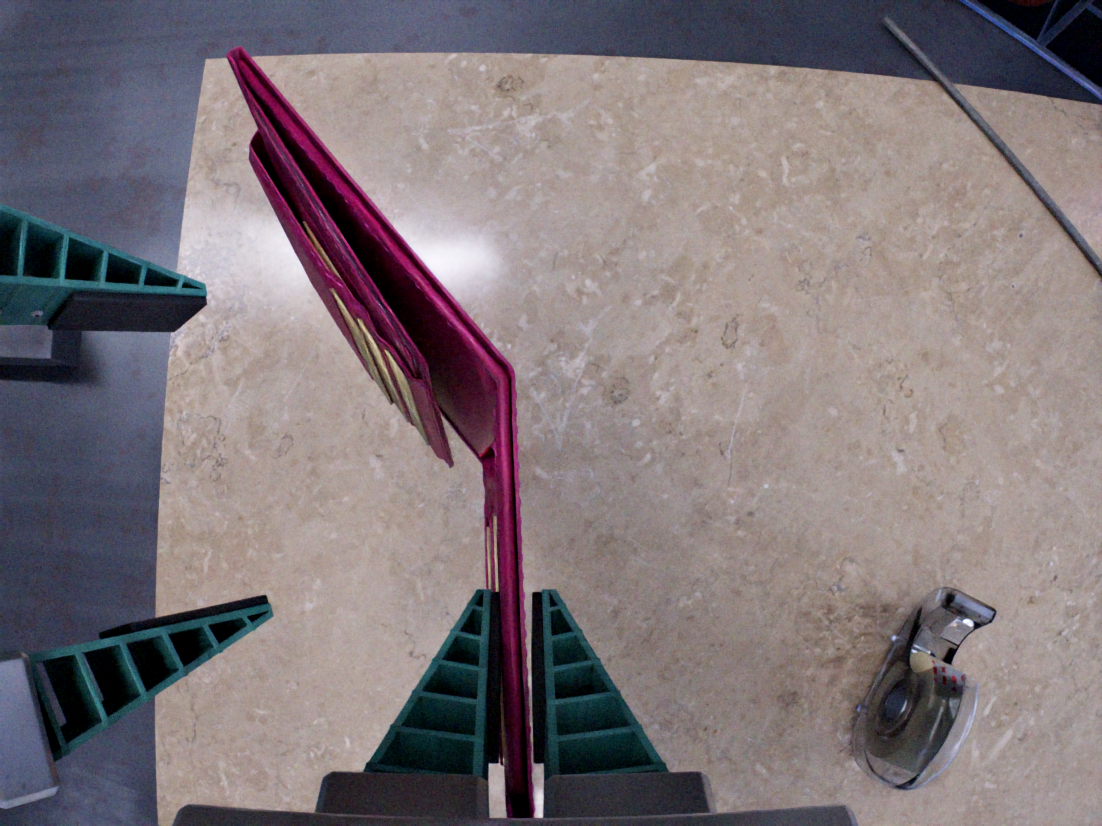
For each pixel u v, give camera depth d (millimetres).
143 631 148
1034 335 430
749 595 419
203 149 444
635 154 441
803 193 438
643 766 129
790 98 443
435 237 438
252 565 423
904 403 427
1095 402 426
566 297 434
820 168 439
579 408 429
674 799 119
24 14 458
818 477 424
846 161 439
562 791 120
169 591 423
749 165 440
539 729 150
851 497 423
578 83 445
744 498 424
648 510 424
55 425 433
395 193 440
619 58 446
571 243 437
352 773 121
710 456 426
